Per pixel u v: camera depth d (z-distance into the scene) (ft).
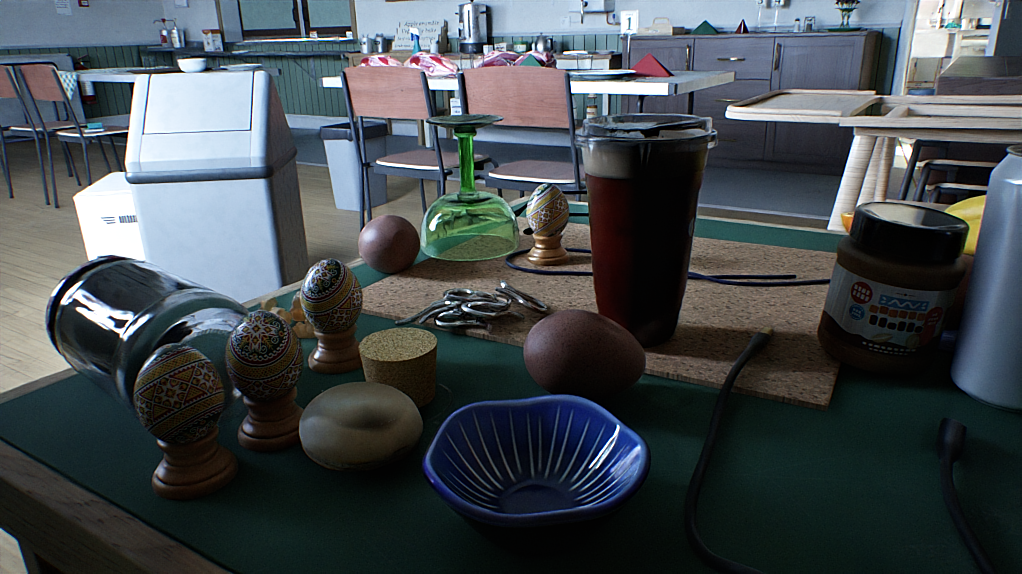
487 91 7.813
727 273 2.255
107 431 1.464
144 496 1.252
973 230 2.001
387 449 1.269
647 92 8.634
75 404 1.577
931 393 1.528
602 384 1.442
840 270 1.604
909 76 25.879
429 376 1.508
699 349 1.729
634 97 16.889
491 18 20.035
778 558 1.067
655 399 1.533
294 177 6.859
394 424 1.291
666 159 1.512
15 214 13.608
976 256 1.441
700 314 1.939
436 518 1.175
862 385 1.569
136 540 1.144
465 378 1.648
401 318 1.979
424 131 20.711
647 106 16.783
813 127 14.974
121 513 1.211
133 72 14.576
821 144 14.990
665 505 1.192
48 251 11.123
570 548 1.099
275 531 1.154
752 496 1.209
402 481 1.274
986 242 1.402
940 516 1.148
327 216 12.819
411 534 1.139
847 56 14.243
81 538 1.196
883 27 15.022
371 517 1.181
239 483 1.281
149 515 1.201
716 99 15.713
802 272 2.246
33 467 1.349
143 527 1.174
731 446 1.354
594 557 1.079
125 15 26.490
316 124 24.941
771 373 1.601
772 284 2.129
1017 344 1.379
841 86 14.461
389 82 8.586
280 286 6.220
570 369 1.427
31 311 8.641
